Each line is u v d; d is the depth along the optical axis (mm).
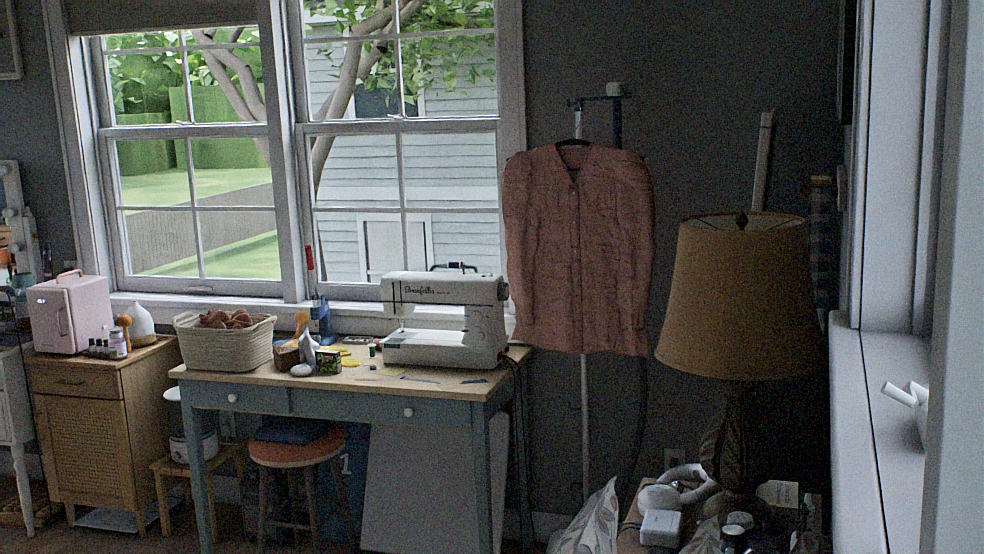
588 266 2851
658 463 3276
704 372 1843
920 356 1170
